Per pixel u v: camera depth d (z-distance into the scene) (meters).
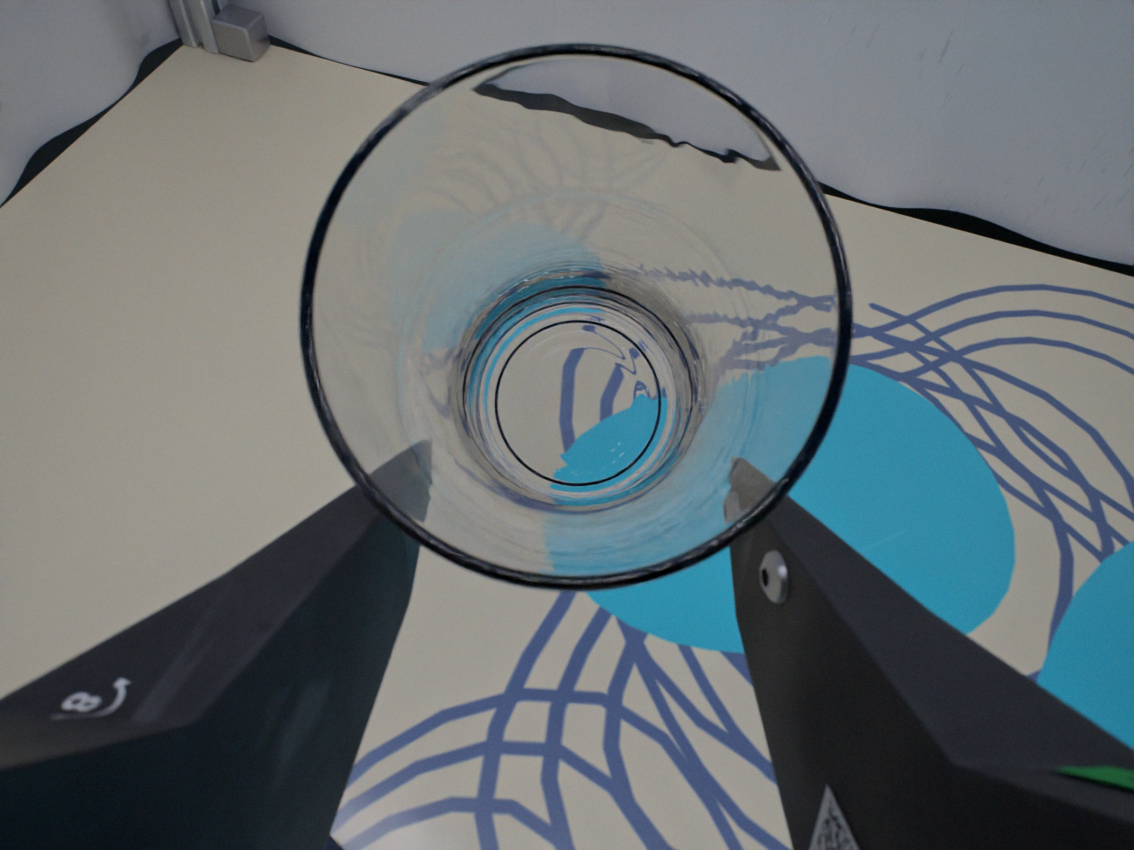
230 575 0.077
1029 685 0.067
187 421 0.419
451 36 0.576
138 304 0.460
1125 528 0.441
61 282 0.464
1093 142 0.513
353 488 0.096
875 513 0.430
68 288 0.462
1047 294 0.545
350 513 0.090
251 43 0.592
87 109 0.543
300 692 0.075
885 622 0.075
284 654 0.071
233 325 0.459
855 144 0.556
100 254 0.479
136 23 0.576
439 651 0.364
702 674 0.370
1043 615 0.405
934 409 0.476
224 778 0.063
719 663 0.374
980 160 0.549
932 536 0.425
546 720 0.351
